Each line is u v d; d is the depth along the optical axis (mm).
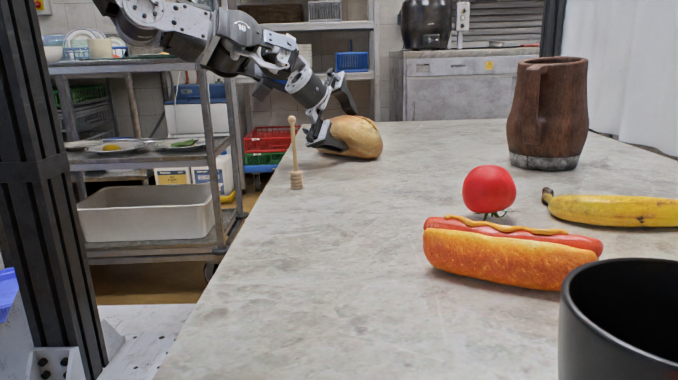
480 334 352
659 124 932
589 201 541
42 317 634
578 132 767
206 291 428
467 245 419
